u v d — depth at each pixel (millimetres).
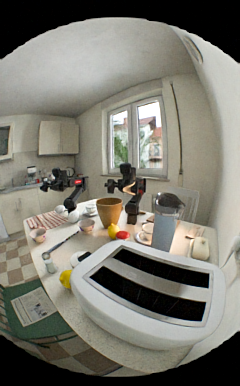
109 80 1060
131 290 137
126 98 1362
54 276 286
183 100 864
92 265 159
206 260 305
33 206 1634
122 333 66
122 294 155
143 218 751
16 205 1354
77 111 2023
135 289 131
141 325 62
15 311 166
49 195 1851
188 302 81
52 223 663
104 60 609
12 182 1528
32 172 1695
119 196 1785
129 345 82
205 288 86
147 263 177
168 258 165
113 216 576
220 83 143
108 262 166
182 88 790
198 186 1064
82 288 114
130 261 200
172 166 1231
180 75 695
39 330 136
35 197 1647
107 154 2079
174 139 1124
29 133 1666
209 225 858
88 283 123
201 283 116
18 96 757
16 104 929
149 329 54
